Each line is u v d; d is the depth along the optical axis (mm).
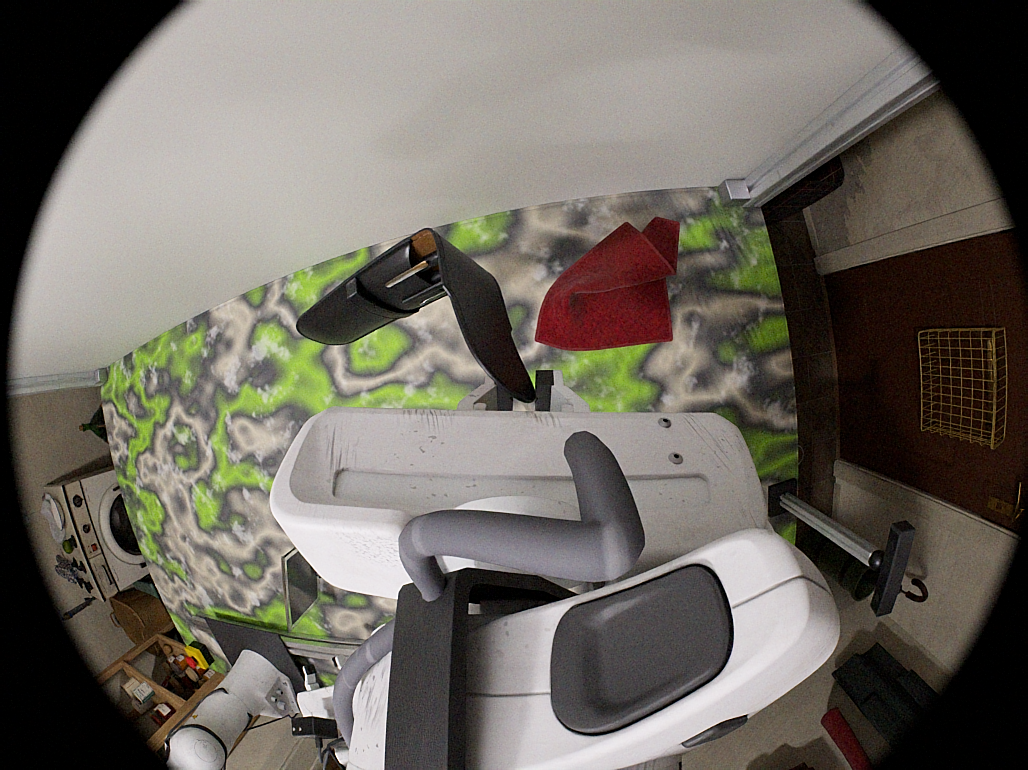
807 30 149
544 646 57
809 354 1388
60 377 474
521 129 330
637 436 153
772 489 558
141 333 544
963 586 538
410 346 581
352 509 110
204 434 623
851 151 889
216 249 384
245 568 647
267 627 662
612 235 545
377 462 140
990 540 455
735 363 556
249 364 601
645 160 430
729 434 152
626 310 556
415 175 384
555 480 138
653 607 50
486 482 137
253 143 227
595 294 556
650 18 176
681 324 556
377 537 105
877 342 1078
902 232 780
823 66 189
